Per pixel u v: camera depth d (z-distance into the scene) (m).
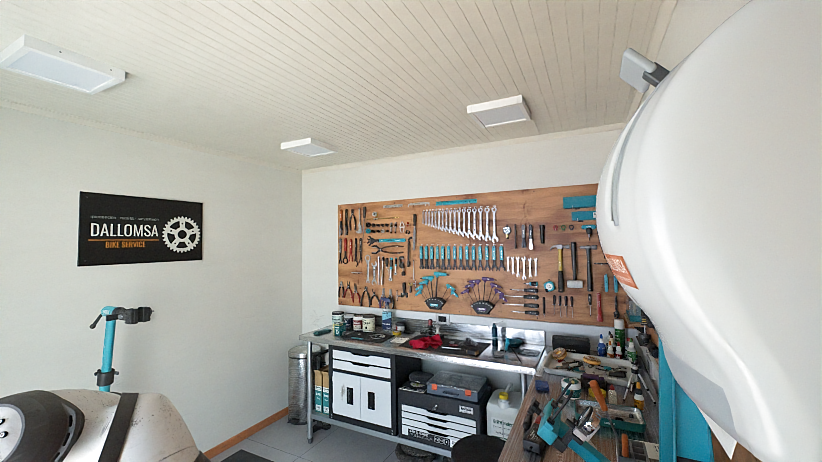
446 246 2.818
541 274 2.480
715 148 0.221
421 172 2.966
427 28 1.235
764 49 0.212
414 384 2.513
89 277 2.043
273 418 3.144
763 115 0.211
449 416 2.280
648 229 0.245
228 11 1.126
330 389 2.727
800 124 0.204
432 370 2.852
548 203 2.476
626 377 1.847
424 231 2.912
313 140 2.487
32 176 1.850
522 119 2.072
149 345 2.303
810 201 0.201
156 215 2.356
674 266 0.233
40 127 1.884
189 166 2.580
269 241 3.196
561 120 2.210
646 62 0.284
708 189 0.222
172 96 1.754
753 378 0.212
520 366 2.050
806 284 0.200
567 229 2.413
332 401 2.714
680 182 0.230
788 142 0.206
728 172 0.218
